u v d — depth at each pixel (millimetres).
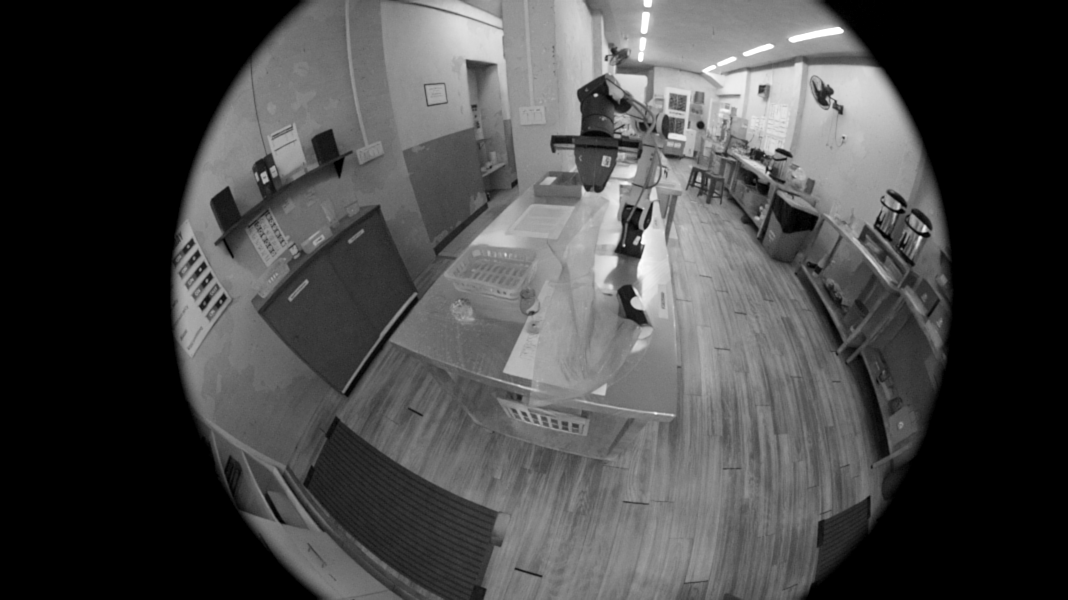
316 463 791
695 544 624
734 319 1619
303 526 375
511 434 959
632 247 744
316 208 1024
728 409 1127
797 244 1969
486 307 620
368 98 1091
